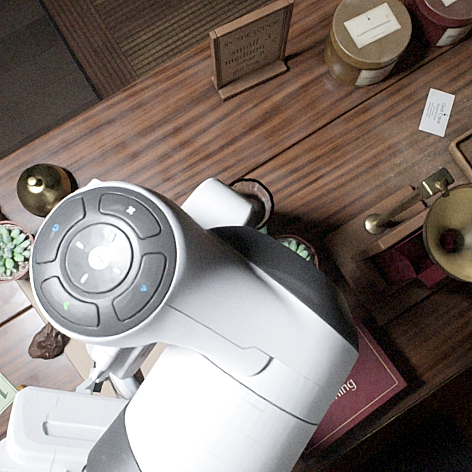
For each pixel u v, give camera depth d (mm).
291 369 246
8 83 1810
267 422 244
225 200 431
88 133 826
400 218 791
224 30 672
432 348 780
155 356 773
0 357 772
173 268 218
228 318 234
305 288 258
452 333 783
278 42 777
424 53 853
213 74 786
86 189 235
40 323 780
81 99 1803
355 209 811
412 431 1415
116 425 270
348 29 767
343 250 783
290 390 246
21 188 765
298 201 812
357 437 759
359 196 814
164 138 826
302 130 830
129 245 220
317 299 257
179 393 251
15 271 718
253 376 244
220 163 821
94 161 819
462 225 583
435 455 1328
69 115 1794
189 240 227
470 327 785
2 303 784
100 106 833
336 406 705
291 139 828
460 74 847
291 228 806
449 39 829
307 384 250
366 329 721
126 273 217
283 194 814
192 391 248
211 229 276
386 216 709
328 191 815
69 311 218
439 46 851
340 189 816
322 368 252
